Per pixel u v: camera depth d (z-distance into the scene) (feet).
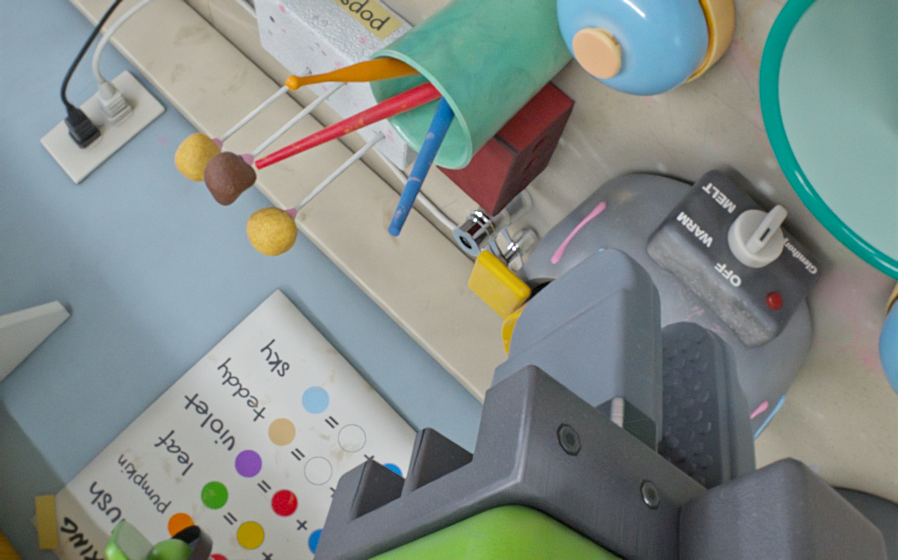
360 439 2.033
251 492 1.955
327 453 2.012
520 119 1.308
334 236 2.177
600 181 1.456
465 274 2.179
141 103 2.319
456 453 0.398
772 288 1.047
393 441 2.042
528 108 1.318
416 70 1.122
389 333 2.162
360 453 2.021
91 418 1.979
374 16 1.536
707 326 1.095
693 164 1.219
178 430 1.987
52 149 2.230
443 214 2.115
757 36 0.937
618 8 0.903
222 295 2.147
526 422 0.322
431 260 2.183
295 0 1.534
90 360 2.036
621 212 1.223
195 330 2.103
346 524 0.401
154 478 1.935
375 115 1.197
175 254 2.175
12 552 1.773
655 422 0.431
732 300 1.051
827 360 1.293
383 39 1.518
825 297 1.187
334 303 2.176
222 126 2.266
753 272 1.053
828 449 1.484
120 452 1.948
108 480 1.919
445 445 0.395
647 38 0.907
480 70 1.077
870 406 1.279
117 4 2.070
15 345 1.919
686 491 0.374
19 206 2.172
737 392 0.515
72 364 2.025
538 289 1.425
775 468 0.321
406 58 1.057
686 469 0.479
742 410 0.507
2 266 2.099
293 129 2.286
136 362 2.050
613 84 1.012
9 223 2.149
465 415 2.102
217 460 1.974
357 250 2.170
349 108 1.652
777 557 0.290
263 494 1.957
